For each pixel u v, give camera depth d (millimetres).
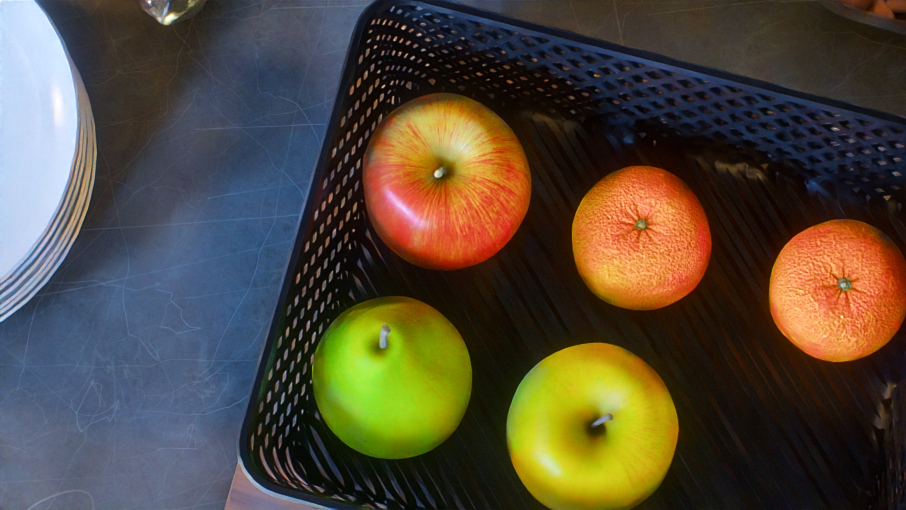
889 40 1333
